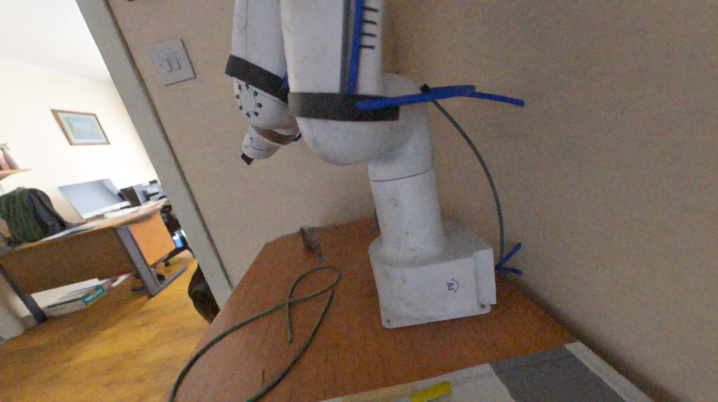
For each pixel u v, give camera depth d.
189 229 0.731
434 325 0.292
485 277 0.289
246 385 0.276
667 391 0.189
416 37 0.488
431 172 0.280
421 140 0.268
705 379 0.164
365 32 0.152
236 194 0.721
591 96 0.192
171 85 0.633
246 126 0.667
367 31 0.152
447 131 0.452
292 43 0.171
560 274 0.267
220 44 0.610
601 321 0.231
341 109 0.162
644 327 0.195
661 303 0.179
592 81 0.189
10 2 1.954
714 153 0.136
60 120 2.955
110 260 2.164
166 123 0.659
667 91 0.149
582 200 0.221
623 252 0.197
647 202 0.173
